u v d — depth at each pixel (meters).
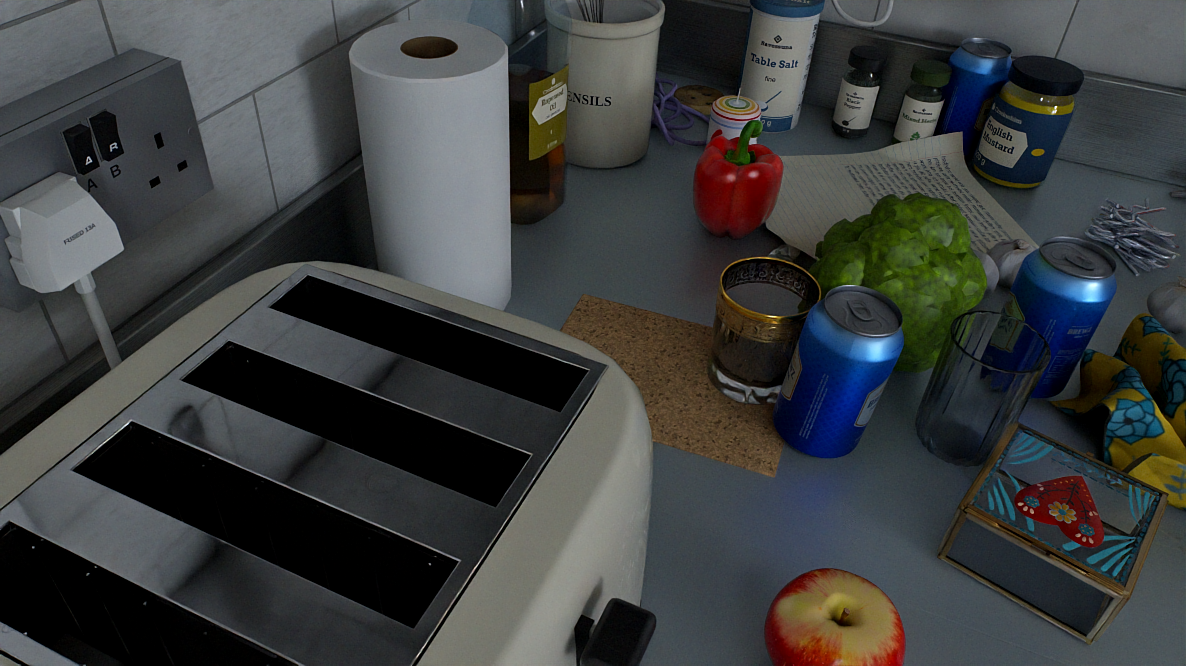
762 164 0.806
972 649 0.536
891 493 0.628
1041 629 0.548
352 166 0.754
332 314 0.492
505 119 0.665
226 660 0.336
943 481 0.639
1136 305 0.813
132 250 0.574
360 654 0.312
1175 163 0.977
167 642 0.354
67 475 0.367
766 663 0.524
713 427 0.668
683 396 0.692
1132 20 0.929
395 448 0.430
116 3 0.510
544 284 0.802
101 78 0.496
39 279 0.454
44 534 0.345
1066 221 0.921
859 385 0.590
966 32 1.003
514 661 0.318
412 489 0.370
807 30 0.972
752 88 1.020
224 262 0.641
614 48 0.880
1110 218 0.889
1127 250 0.863
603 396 0.419
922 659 0.530
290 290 0.471
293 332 0.443
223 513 0.408
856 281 0.657
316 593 0.330
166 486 0.417
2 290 0.464
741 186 0.807
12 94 0.469
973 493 0.558
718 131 0.929
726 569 0.573
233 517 0.406
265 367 0.437
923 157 1.002
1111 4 0.929
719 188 0.812
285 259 0.699
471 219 0.681
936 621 0.550
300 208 0.700
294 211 0.697
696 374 0.713
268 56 0.635
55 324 0.537
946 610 0.556
